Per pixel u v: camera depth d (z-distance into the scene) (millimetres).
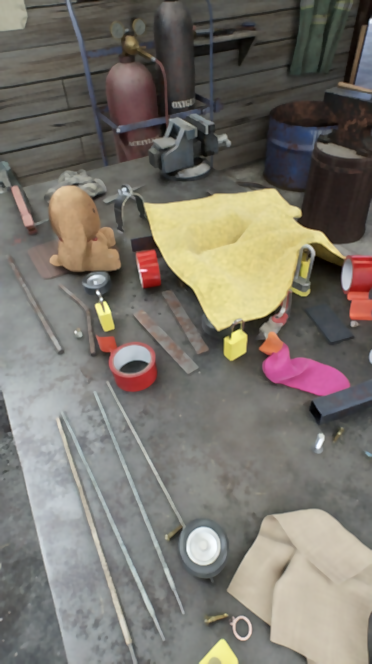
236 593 452
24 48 2027
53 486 553
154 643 425
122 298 839
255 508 518
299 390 648
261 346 701
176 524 509
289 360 642
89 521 511
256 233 936
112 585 459
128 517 518
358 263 758
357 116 1979
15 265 929
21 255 976
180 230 849
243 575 463
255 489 536
